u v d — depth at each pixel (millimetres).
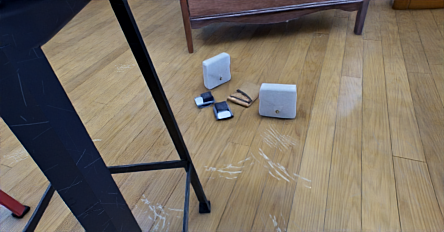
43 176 911
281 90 945
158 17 2028
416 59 1254
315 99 1096
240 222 721
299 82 1200
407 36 1431
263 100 988
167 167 631
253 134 972
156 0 2365
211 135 988
